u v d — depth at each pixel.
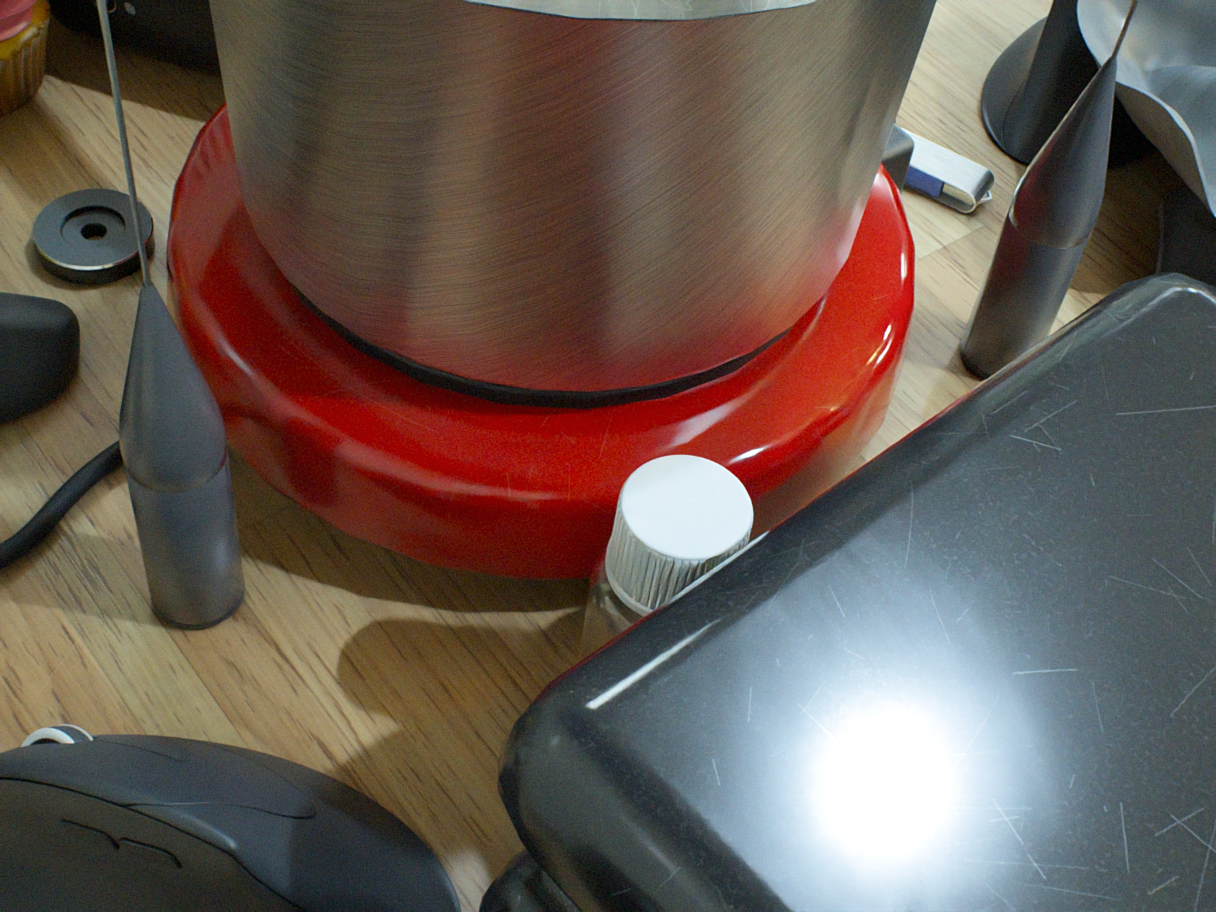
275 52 0.387
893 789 0.317
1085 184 0.491
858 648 0.337
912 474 0.369
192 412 0.405
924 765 0.321
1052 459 0.374
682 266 0.409
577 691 0.328
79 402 0.513
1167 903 0.308
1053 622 0.345
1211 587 0.355
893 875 0.306
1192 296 0.411
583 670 0.333
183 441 0.408
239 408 0.464
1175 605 0.351
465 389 0.451
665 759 0.317
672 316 0.423
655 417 0.454
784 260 0.429
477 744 0.452
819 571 0.348
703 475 0.400
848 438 0.480
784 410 0.464
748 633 0.337
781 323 0.455
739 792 0.314
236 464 0.504
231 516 0.443
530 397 0.449
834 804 0.314
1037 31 0.653
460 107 0.367
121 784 0.361
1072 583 0.352
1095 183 0.493
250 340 0.462
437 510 0.445
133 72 0.613
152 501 0.422
